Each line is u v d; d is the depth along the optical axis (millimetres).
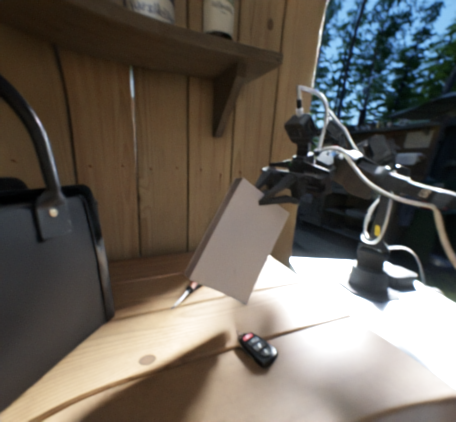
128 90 593
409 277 953
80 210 362
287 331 433
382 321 758
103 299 417
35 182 568
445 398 356
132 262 666
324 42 26504
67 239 344
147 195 667
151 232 696
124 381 331
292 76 749
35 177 566
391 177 444
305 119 423
